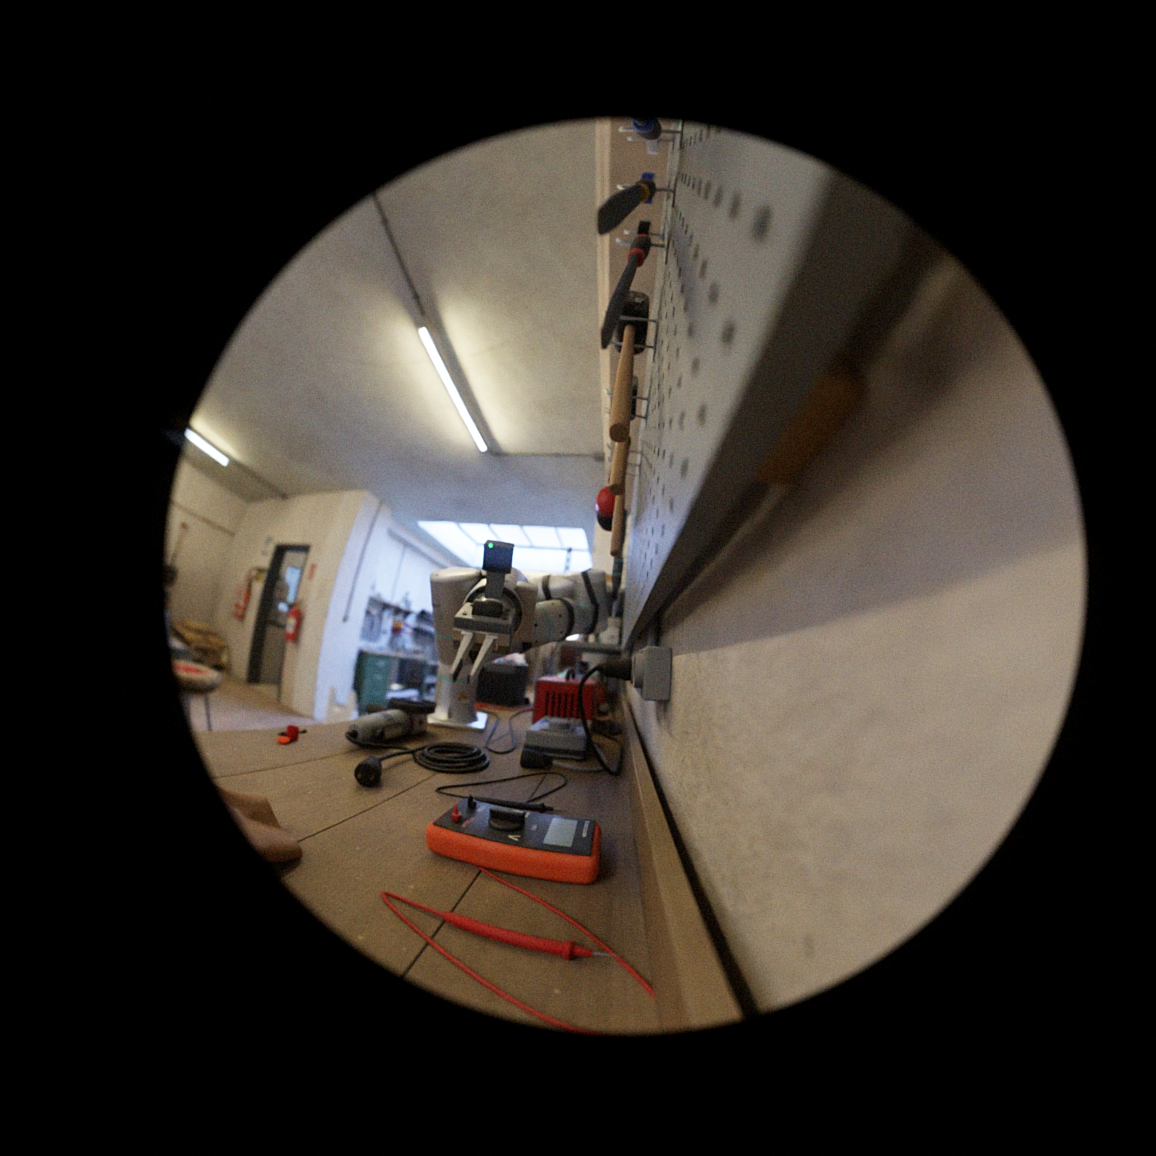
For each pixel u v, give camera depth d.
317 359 1.180
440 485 2.936
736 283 0.065
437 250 0.802
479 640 0.335
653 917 0.125
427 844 0.193
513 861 0.195
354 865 0.130
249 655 2.167
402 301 1.021
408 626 4.345
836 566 0.091
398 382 1.580
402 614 4.388
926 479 0.053
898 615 0.062
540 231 0.813
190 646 1.472
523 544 5.870
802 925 0.056
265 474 2.279
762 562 0.152
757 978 0.057
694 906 0.108
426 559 5.033
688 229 0.127
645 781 0.317
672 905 0.110
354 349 1.221
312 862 0.105
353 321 1.030
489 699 1.138
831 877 0.057
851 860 0.053
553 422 2.098
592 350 1.500
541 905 0.160
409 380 1.584
